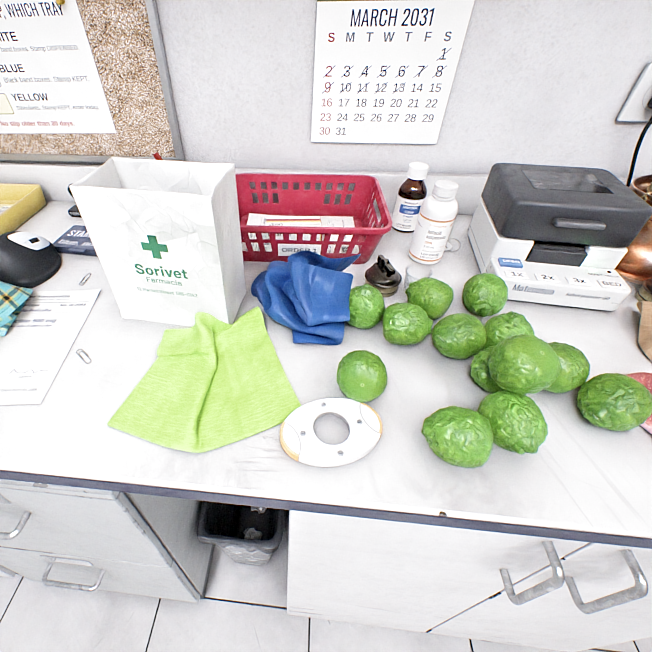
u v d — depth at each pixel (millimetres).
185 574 823
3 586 1031
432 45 578
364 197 722
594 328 503
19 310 548
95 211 420
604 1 528
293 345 489
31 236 602
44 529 622
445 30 564
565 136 648
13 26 616
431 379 444
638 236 545
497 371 358
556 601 557
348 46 591
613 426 368
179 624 963
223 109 679
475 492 346
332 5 559
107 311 547
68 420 411
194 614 977
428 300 489
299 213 754
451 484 352
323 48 596
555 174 558
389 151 697
